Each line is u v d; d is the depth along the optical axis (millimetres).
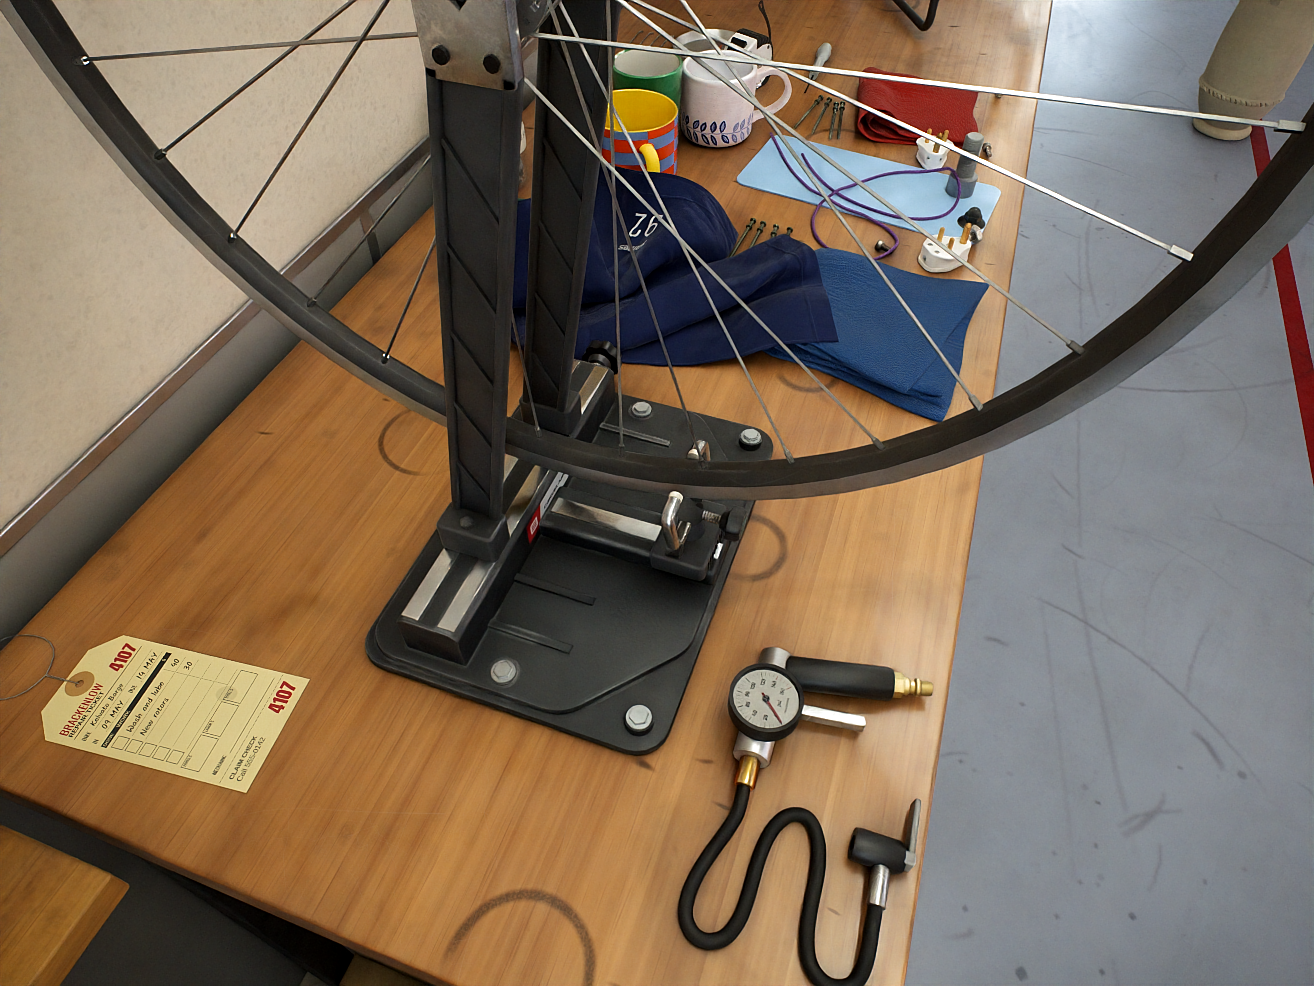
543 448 571
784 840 503
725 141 1014
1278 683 1577
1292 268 2409
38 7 451
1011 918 1320
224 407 754
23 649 586
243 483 683
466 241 395
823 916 476
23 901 426
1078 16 3550
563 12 391
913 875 490
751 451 694
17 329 561
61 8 534
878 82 1091
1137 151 2833
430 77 336
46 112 542
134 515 662
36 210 552
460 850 499
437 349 789
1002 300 835
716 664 578
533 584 600
